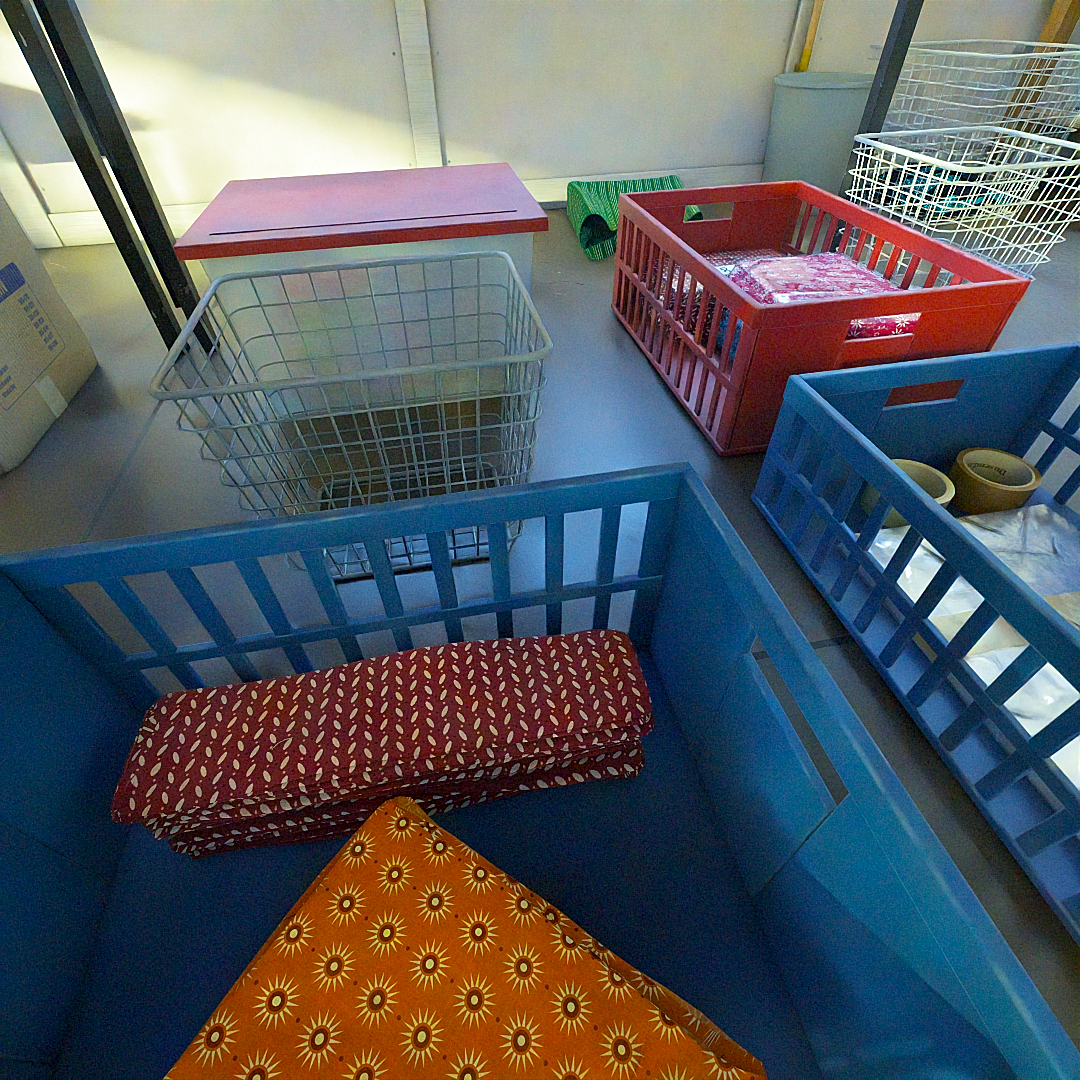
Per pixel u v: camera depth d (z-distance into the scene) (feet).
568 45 5.463
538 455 2.984
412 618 1.686
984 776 1.608
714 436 2.959
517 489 1.432
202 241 2.554
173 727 1.435
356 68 5.289
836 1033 1.133
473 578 2.364
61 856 1.350
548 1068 0.923
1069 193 6.377
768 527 2.547
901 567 1.803
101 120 3.037
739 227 4.036
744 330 2.507
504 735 1.413
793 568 2.365
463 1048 0.942
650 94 5.852
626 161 6.226
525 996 0.996
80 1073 1.244
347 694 1.506
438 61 5.364
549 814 1.615
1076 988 1.362
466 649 1.601
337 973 1.014
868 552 1.956
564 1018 0.974
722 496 2.710
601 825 1.591
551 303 4.442
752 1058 0.960
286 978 1.003
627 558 2.428
